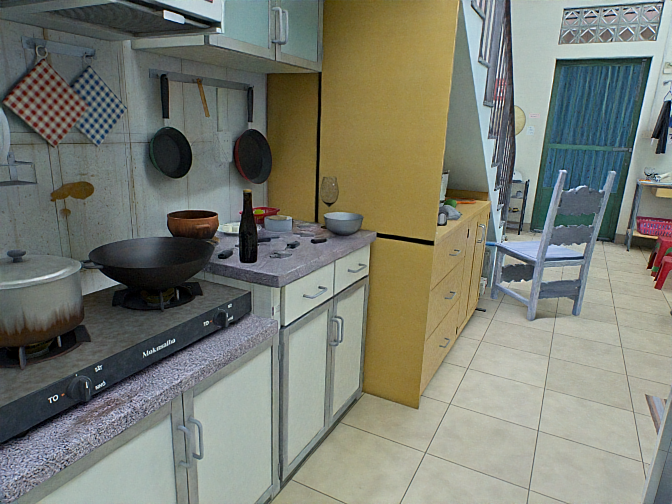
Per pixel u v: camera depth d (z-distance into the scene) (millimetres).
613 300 3737
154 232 1702
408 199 1957
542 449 1929
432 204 1914
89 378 934
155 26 1230
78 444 850
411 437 1972
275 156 2221
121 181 1544
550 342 2932
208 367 1146
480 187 3068
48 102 1264
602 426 2099
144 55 1546
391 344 2156
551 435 2022
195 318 1185
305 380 1663
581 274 3297
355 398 2204
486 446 1934
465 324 3154
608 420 2146
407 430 2017
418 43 1795
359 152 2013
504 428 2057
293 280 1447
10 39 1187
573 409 2221
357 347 2071
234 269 1446
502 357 2709
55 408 878
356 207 2080
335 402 1945
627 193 5620
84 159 1416
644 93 5459
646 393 2387
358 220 1873
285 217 2000
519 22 5745
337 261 1729
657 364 2700
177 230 1581
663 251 4361
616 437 2026
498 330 3079
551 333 3066
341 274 1780
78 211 1426
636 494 1706
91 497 912
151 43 1450
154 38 1440
